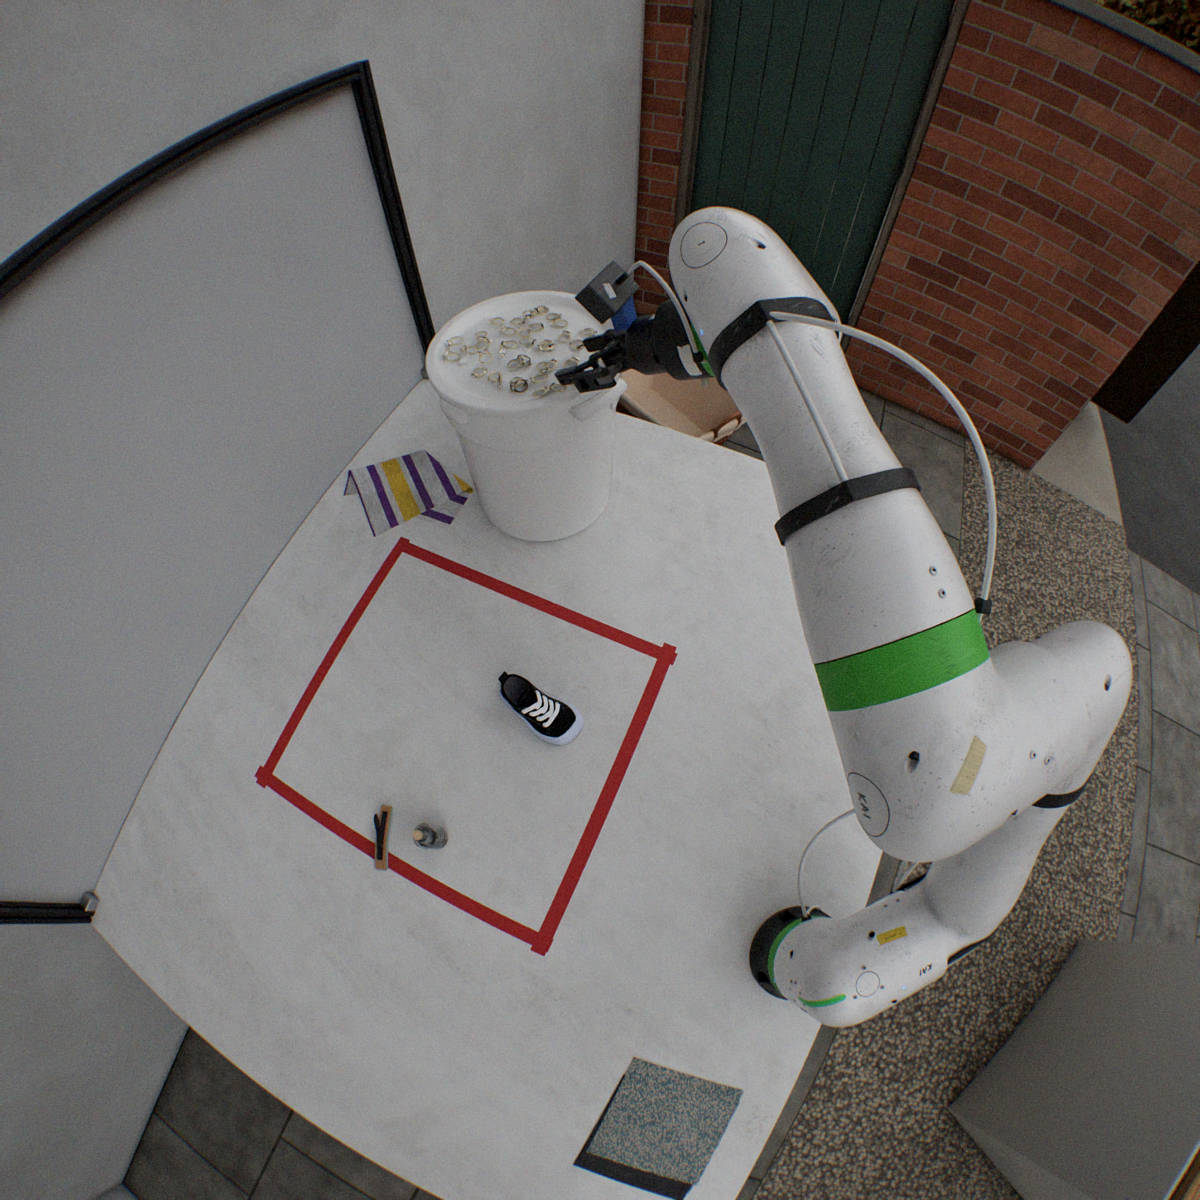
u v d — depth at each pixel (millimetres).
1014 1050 1043
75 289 414
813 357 333
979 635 295
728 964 704
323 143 640
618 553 1018
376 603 970
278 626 947
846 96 1271
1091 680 303
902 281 1751
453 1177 532
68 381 461
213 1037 600
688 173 1778
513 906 745
